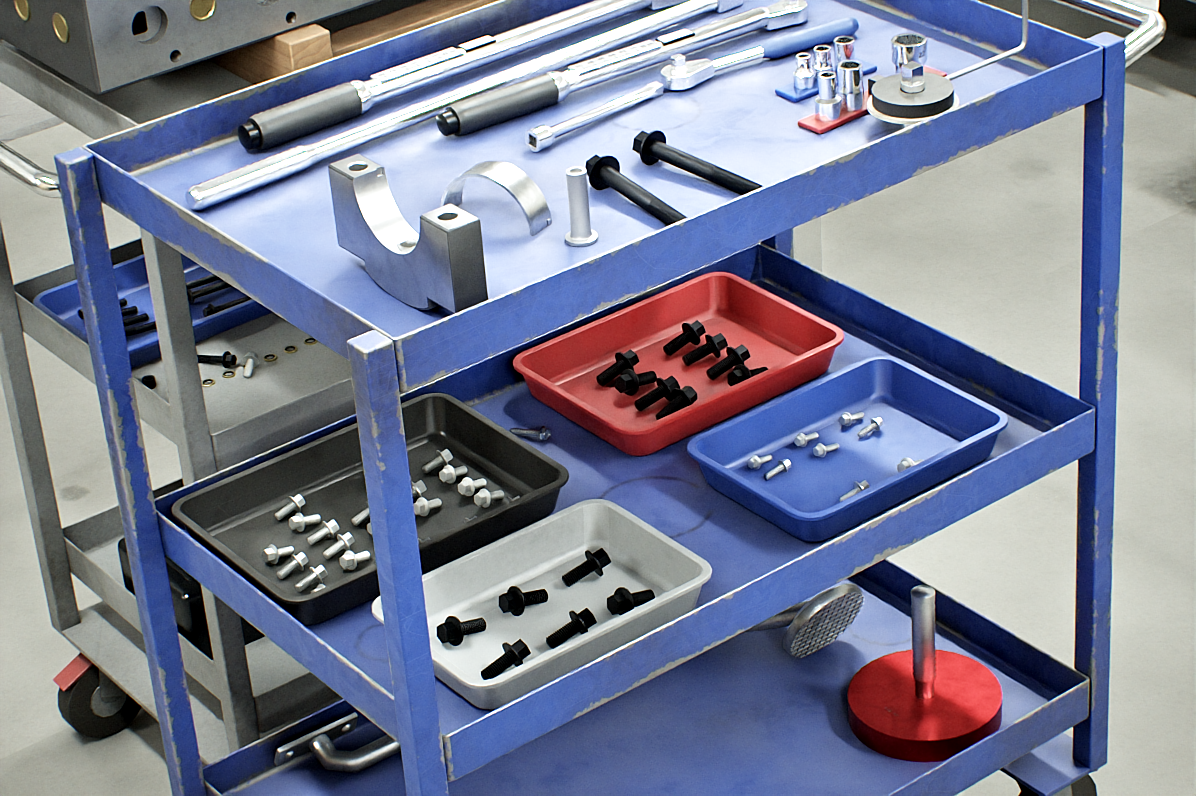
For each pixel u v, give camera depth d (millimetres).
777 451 2526
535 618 2319
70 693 3012
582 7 2503
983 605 3167
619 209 2195
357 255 2114
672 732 2669
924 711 2627
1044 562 3235
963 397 2515
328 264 2147
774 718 2677
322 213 2227
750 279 2822
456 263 2001
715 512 2448
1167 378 3585
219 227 2218
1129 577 3196
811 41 2439
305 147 2293
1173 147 4185
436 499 2479
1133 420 3500
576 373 2677
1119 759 2904
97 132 2510
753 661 2761
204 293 2865
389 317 2063
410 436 2581
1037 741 2612
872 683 2671
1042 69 2374
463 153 2309
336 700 3095
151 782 2988
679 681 2741
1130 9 2403
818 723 2665
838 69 2304
